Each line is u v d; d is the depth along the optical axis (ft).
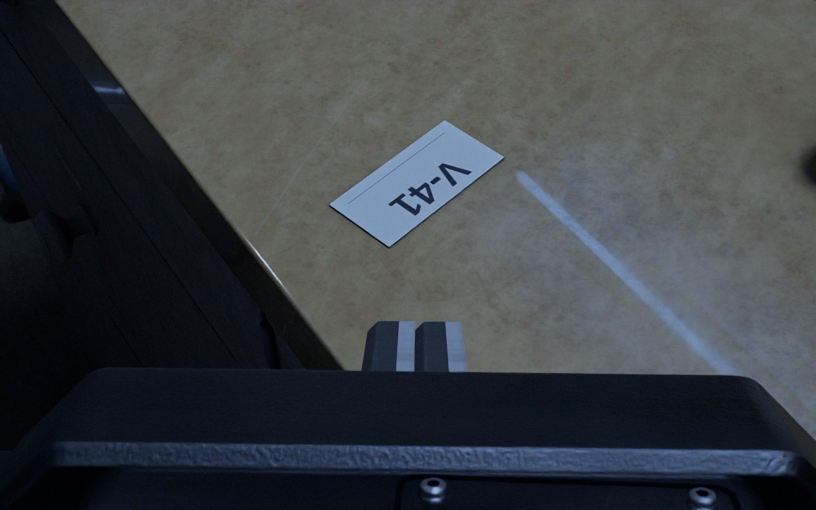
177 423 0.485
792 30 1.322
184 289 1.898
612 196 1.160
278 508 0.440
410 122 1.238
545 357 1.034
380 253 1.119
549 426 0.487
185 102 1.267
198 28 1.351
